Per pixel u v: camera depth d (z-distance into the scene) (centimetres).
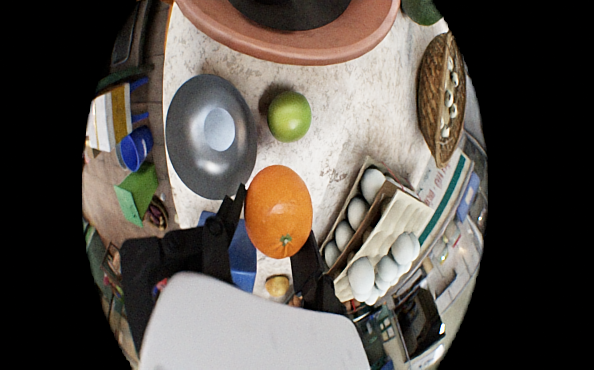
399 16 9.1
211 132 15.0
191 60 10.9
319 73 14.2
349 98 16.0
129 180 61.6
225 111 14.2
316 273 8.9
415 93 15.5
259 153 18.3
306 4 8.8
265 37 7.9
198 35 9.7
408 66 13.2
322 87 15.1
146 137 69.3
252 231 8.9
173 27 8.0
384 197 16.4
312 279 8.9
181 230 5.0
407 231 19.7
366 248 19.1
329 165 20.9
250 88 14.2
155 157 86.5
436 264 163.8
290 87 14.8
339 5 8.7
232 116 14.6
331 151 19.7
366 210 19.8
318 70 14.1
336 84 15.0
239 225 21.9
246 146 15.6
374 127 18.5
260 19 9.2
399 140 20.2
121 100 32.0
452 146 15.1
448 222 60.0
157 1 26.8
